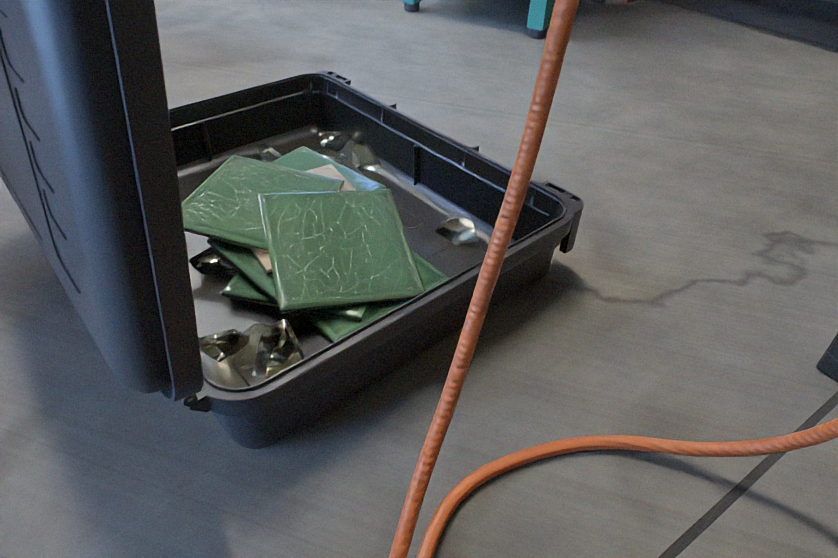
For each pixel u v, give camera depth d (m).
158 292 0.304
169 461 0.457
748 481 0.449
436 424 0.358
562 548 0.407
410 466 0.456
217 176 0.678
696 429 0.486
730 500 0.436
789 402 0.509
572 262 0.661
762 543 0.411
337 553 0.402
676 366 0.540
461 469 0.454
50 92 0.250
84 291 0.339
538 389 0.517
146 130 0.259
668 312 0.597
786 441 0.408
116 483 0.441
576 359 0.545
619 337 0.569
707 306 0.605
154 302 0.317
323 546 0.406
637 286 0.629
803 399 0.511
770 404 0.507
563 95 1.037
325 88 0.865
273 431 0.444
